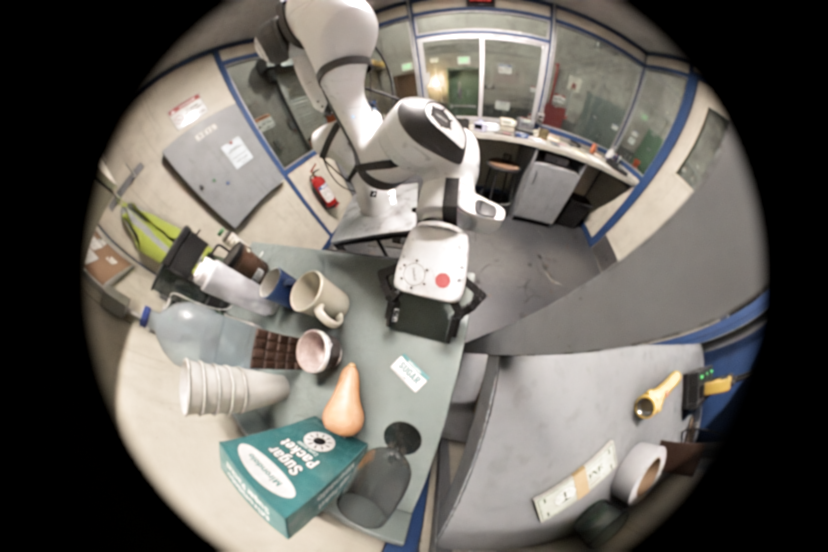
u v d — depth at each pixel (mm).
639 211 555
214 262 153
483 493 77
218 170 349
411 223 543
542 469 79
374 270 334
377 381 222
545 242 1359
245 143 432
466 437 376
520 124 839
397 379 222
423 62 647
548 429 110
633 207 613
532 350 99
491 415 136
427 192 188
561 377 141
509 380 155
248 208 651
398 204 618
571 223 1367
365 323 276
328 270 353
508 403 140
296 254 409
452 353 235
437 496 123
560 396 128
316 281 261
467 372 501
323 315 205
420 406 196
